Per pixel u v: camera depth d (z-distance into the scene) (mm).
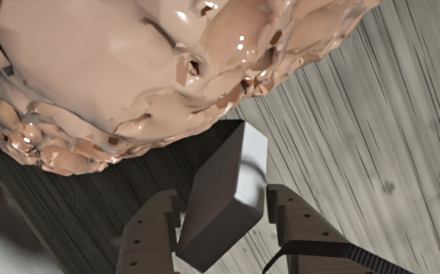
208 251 164
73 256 234
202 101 76
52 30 69
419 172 200
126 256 155
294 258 155
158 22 66
